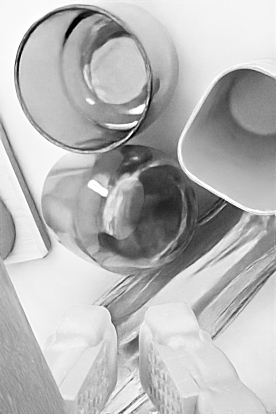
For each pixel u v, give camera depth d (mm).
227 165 296
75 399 144
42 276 444
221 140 317
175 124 364
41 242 415
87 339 166
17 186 400
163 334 166
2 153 391
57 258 433
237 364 428
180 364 157
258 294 399
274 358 417
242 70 332
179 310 172
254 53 333
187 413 146
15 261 426
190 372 154
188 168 269
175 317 169
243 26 328
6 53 375
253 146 332
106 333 171
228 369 158
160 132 369
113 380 177
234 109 346
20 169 409
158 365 164
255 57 334
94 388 159
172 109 360
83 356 161
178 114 360
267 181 292
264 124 345
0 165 393
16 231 413
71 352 163
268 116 343
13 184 398
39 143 396
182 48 343
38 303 457
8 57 376
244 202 270
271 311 401
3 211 399
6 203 405
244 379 432
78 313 171
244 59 336
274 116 342
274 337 410
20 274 449
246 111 345
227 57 338
